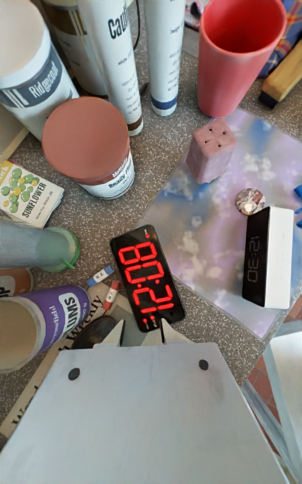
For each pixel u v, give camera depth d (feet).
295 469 1.224
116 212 0.894
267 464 0.191
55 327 0.570
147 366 0.302
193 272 0.853
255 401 1.808
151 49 0.656
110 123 0.641
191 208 0.883
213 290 0.844
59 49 0.861
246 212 0.850
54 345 0.839
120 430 0.214
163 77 0.737
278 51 0.865
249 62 0.631
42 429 0.211
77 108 0.650
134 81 0.683
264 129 0.910
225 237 0.865
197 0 0.882
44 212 0.864
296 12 0.830
